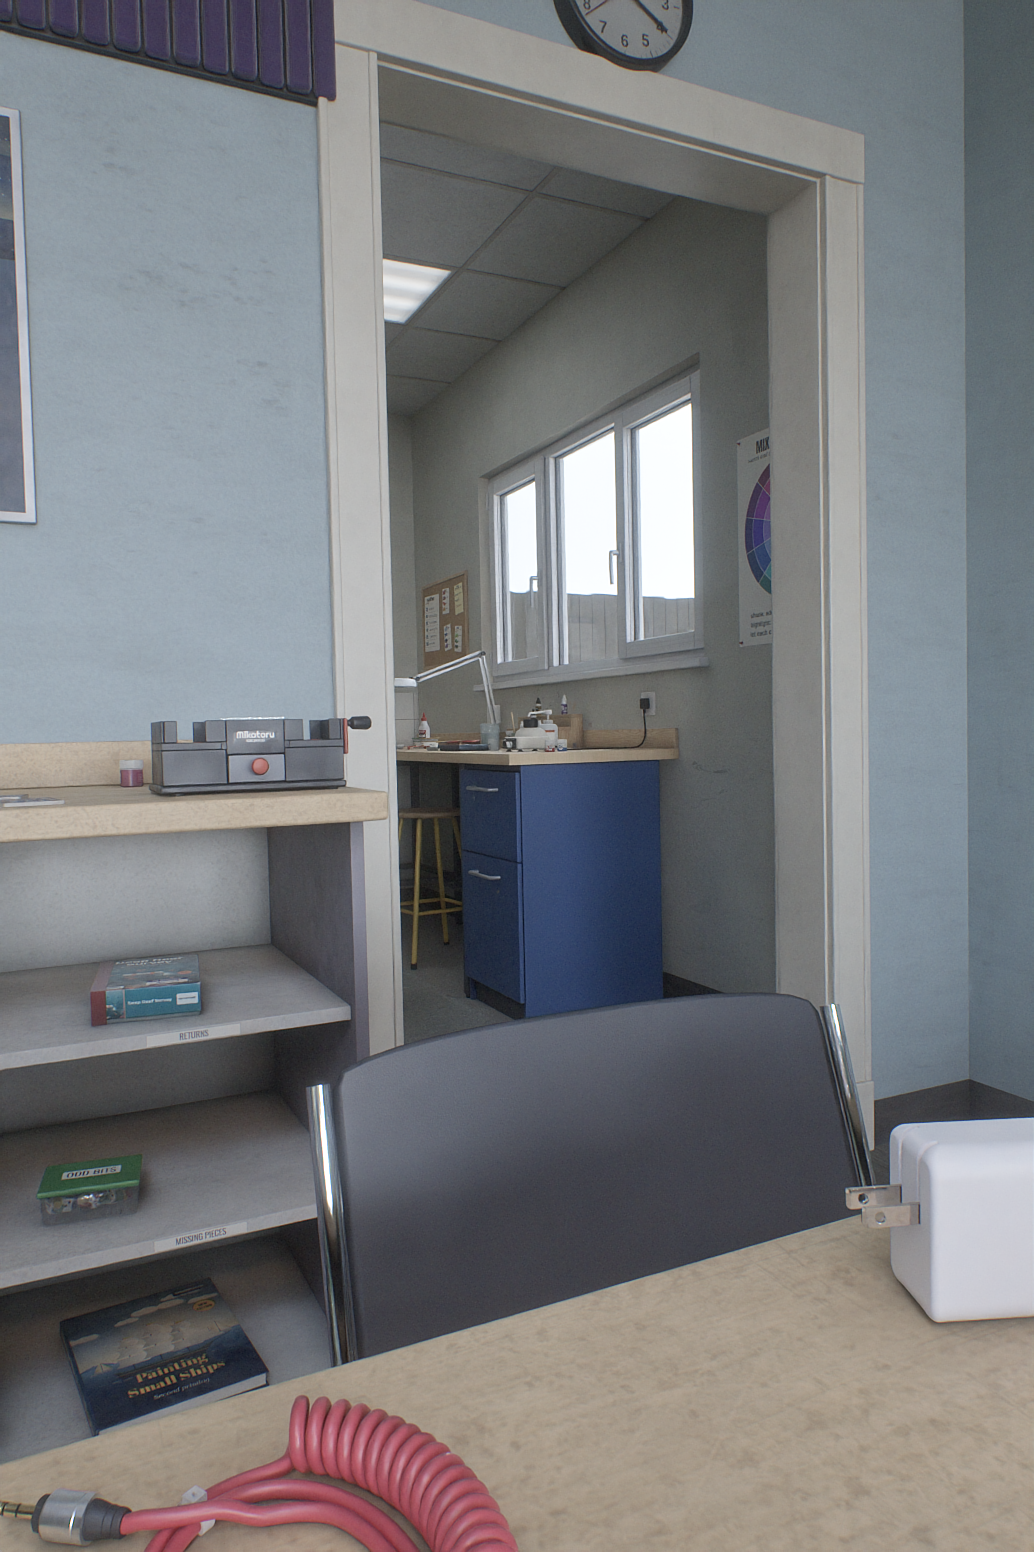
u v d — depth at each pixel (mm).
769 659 3140
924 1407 335
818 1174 702
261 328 1755
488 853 3546
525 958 3361
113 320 1655
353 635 1819
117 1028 1267
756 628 3186
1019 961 2391
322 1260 572
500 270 4007
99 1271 1666
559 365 4247
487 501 4996
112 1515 284
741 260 3188
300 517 1792
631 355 3761
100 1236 1261
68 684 1640
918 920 2445
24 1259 1209
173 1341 1436
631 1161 661
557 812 3398
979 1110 2502
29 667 1615
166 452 1694
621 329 3815
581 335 4078
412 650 5851
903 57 2356
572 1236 634
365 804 1283
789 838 2417
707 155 2144
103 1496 304
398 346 4767
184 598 1712
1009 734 2392
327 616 1816
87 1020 1306
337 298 1791
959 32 2428
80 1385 1344
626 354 3791
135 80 1659
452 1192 611
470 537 5127
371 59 1799
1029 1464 308
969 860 2506
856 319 2293
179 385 1700
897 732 2401
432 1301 589
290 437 1781
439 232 3689
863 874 2340
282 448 1775
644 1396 344
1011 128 2329
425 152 3181
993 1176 374
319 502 1805
